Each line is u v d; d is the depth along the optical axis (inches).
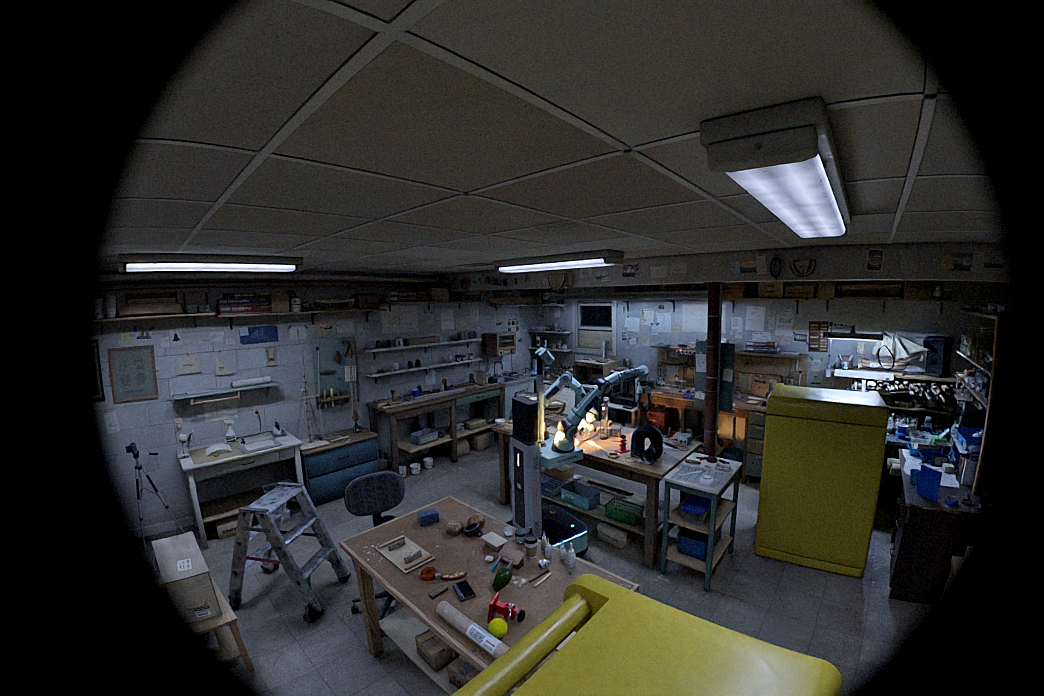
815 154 26.24
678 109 28.95
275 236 78.61
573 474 165.00
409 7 17.15
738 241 99.01
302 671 76.36
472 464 197.79
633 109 29.11
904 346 147.99
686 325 206.86
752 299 175.77
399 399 191.28
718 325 126.47
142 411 118.43
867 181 43.69
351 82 23.77
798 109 26.09
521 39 20.48
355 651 84.55
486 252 118.48
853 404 105.07
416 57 21.65
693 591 106.24
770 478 117.30
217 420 138.02
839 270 101.19
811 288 160.81
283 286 153.65
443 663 74.34
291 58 20.26
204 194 44.61
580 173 44.65
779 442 115.44
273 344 153.32
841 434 105.90
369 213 62.32
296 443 140.66
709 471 114.55
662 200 57.27
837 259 101.26
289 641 84.75
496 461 201.35
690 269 127.41
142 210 47.20
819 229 56.55
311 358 165.28
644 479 117.60
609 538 131.00
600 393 114.51
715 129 29.94
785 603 98.15
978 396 98.20
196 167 35.19
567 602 39.55
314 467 151.29
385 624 85.55
